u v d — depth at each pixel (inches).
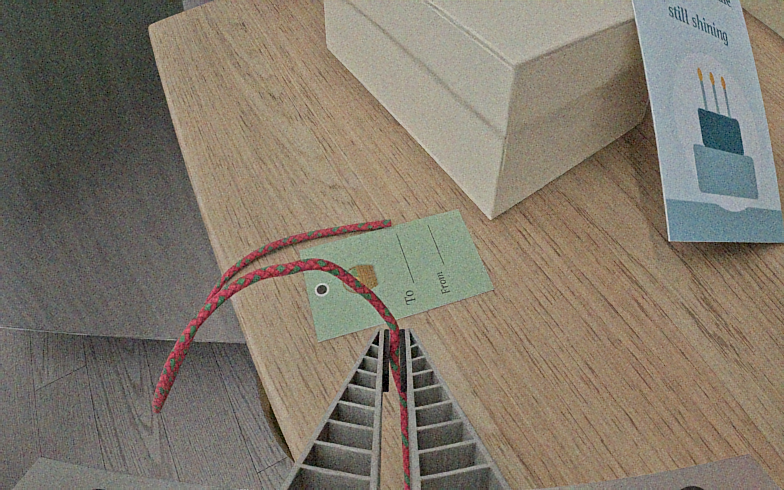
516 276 10.40
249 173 12.03
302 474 4.35
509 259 10.66
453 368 9.14
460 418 5.23
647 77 9.79
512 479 7.90
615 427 8.42
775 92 15.46
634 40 10.63
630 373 9.06
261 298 9.92
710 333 9.56
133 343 49.83
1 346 47.88
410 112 12.53
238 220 11.12
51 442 42.10
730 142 10.64
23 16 23.35
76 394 45.60
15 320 42.33
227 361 49.38
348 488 4.27
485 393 8.85
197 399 46.65
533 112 9.69
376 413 5.28
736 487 2.74
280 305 9.84
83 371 47.27
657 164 12.66
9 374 45.92
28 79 26.01
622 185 12.12
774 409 8.44
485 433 8.40
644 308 9.95
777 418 8.31
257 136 12.85
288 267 6.65
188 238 35.62
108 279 38.38
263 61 14.99
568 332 9.61
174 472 42.02
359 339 9.45
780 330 9.55
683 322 9.73
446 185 11.92
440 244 10.83
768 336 9.47
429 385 6.28
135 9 24.23
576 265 10.60
